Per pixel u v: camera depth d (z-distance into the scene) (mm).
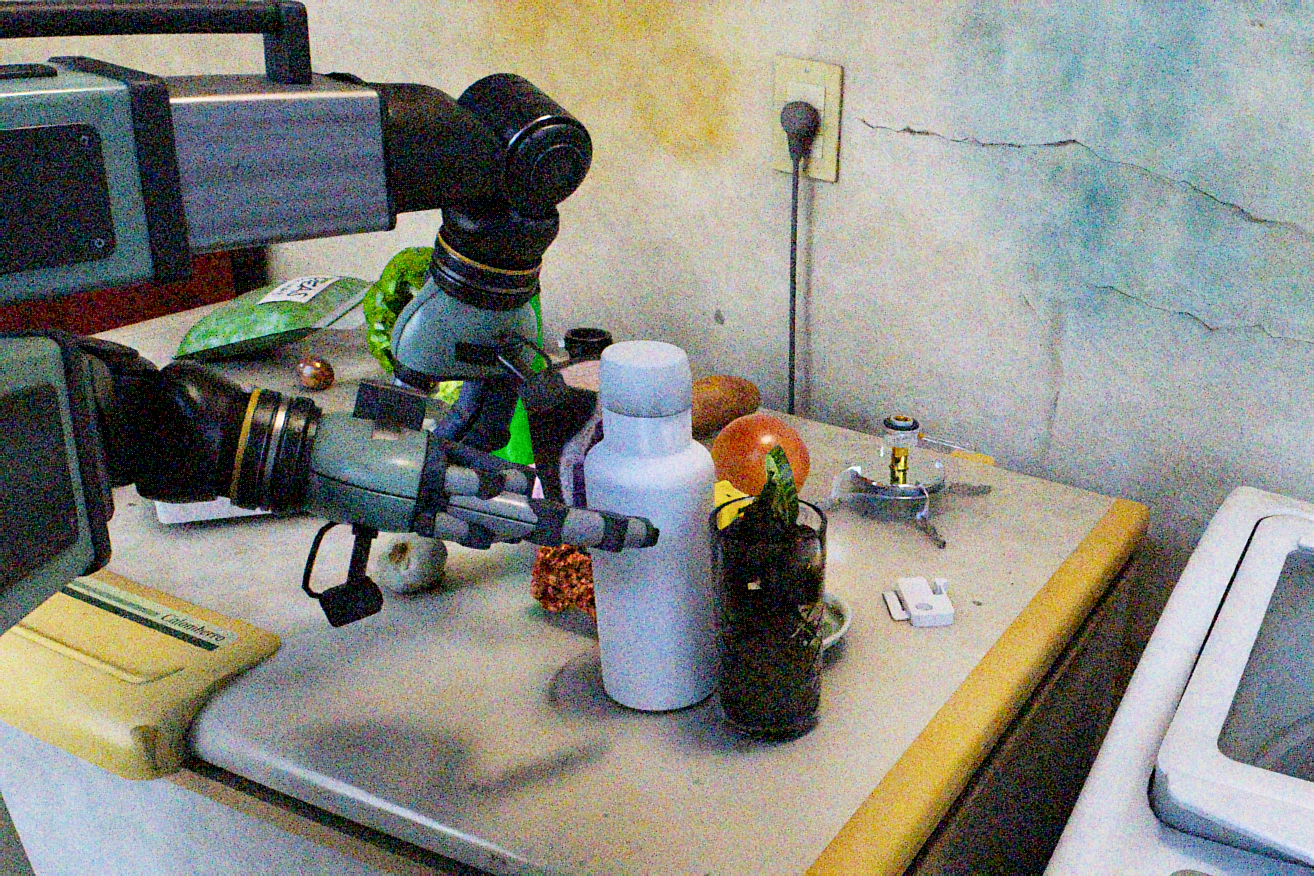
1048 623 891
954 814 748
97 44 1279
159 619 662
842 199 1186
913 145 1147
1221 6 1037
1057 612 909
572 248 1272
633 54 1160
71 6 394
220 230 460
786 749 697
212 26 448
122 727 592
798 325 1259
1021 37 1082
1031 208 1153
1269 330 1160
